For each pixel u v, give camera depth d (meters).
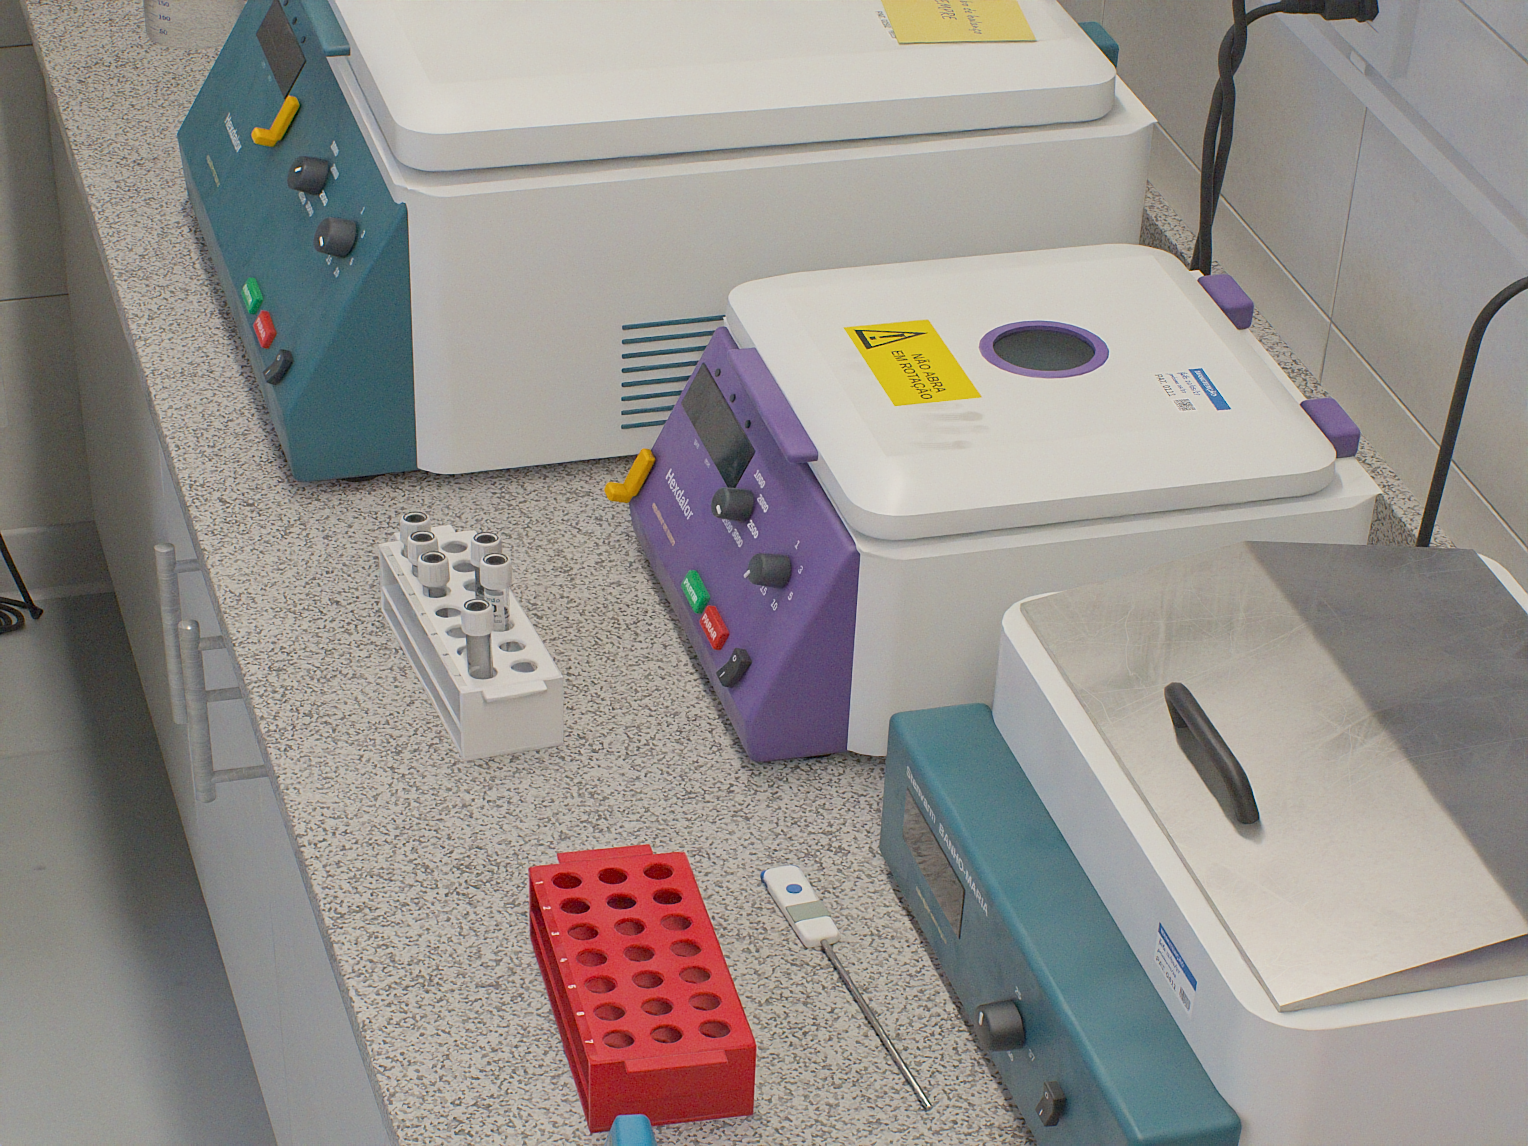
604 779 1.986
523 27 2.131
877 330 1.996
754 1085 1.749
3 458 3.445
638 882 1.828
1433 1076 1.599
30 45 3.149
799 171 2.118
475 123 2.050
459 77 2.073
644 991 1.759
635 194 2.102
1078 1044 1.644
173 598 2.335
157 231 2.489
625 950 1.786
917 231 2.168
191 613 2.669
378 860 1.923
